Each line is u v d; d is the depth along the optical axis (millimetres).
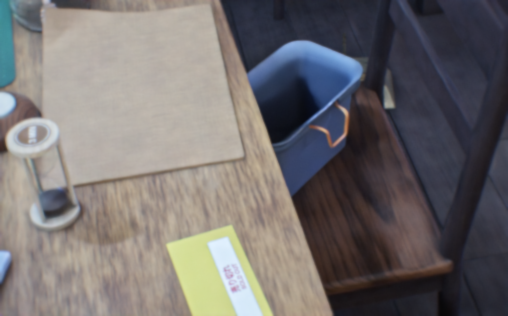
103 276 857
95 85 1068
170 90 1051
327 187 1302
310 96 1360
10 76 1094
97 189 944
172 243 881
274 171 947
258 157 964
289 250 866
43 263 874
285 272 846
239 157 960
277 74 1309
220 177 946
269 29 2273
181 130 998
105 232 899
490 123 1046
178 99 1038
